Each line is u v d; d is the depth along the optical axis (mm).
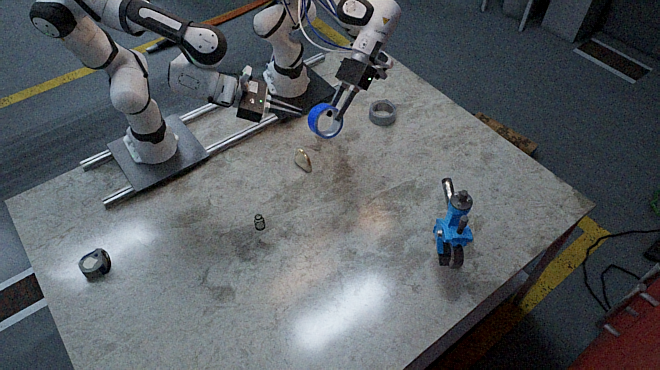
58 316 1438
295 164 1832
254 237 1621
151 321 1430
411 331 1416
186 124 1961
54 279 1516
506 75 3487
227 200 1720
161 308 1457
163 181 1774
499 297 2128
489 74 3493
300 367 1347
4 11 3984
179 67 1272
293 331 1414
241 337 1401
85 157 2950
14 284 2397
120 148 1830
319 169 1816
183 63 1287
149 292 1490
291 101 2008
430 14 3995
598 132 3117
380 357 1367
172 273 1533
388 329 1419
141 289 1496
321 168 1820
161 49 3662
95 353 1369
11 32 3792
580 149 3019
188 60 1284
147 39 3744
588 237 2599
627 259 2515
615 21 3728
